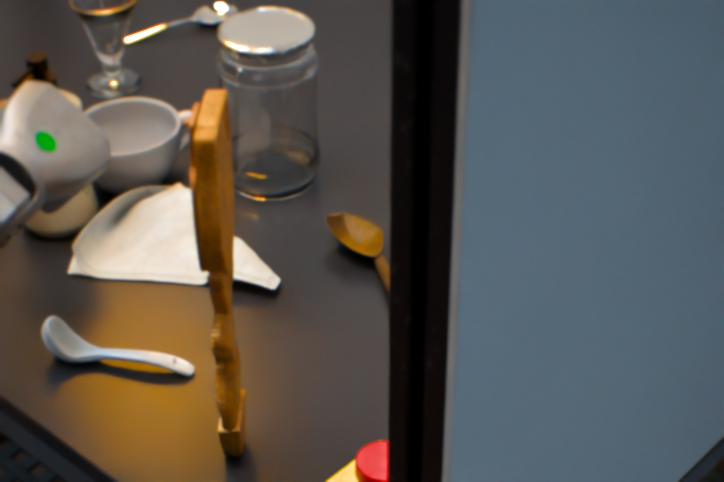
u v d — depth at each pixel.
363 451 1.007
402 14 0.636
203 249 0.953
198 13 1.632
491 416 0.803
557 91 0.693
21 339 1.217
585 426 0.911
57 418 1.146
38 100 1.018
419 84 0.659
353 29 1.618
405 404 0.792
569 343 0.836
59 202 1.110
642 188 0.815
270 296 1.260
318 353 1.205
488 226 0.704
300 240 1.320
